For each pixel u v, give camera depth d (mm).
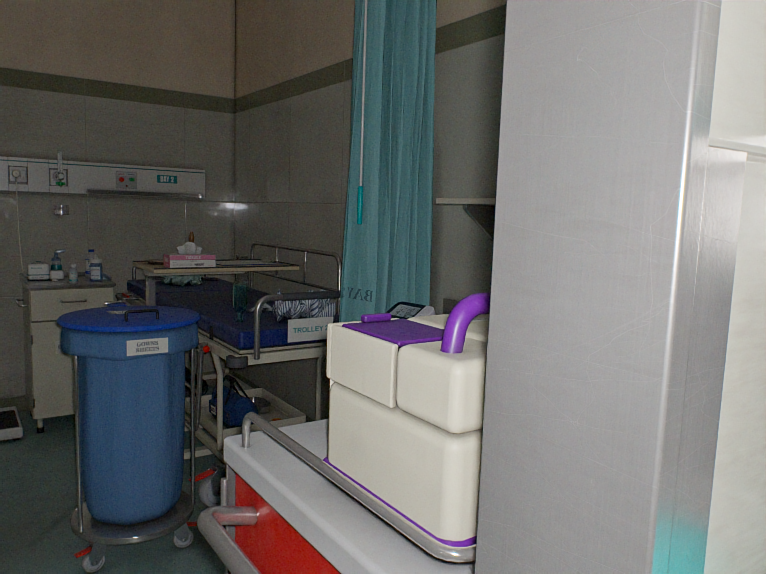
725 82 315
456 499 584
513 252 392
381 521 680
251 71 4046
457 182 2437
